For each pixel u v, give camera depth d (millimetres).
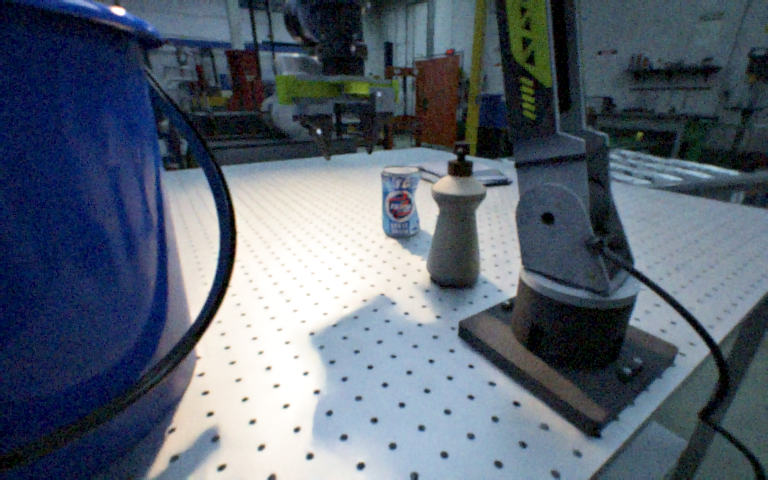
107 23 192
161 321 251
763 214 721
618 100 5992
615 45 5860
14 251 165
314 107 417
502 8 261
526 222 292
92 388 209
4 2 146
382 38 11472
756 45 4514
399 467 228
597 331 274
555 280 291
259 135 1729
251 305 405
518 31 256
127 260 216
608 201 290
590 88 6335
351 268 493
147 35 240
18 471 192
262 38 9890
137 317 229
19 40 152
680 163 1892
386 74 5955
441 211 427
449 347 338
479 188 406
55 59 166
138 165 221
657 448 953
